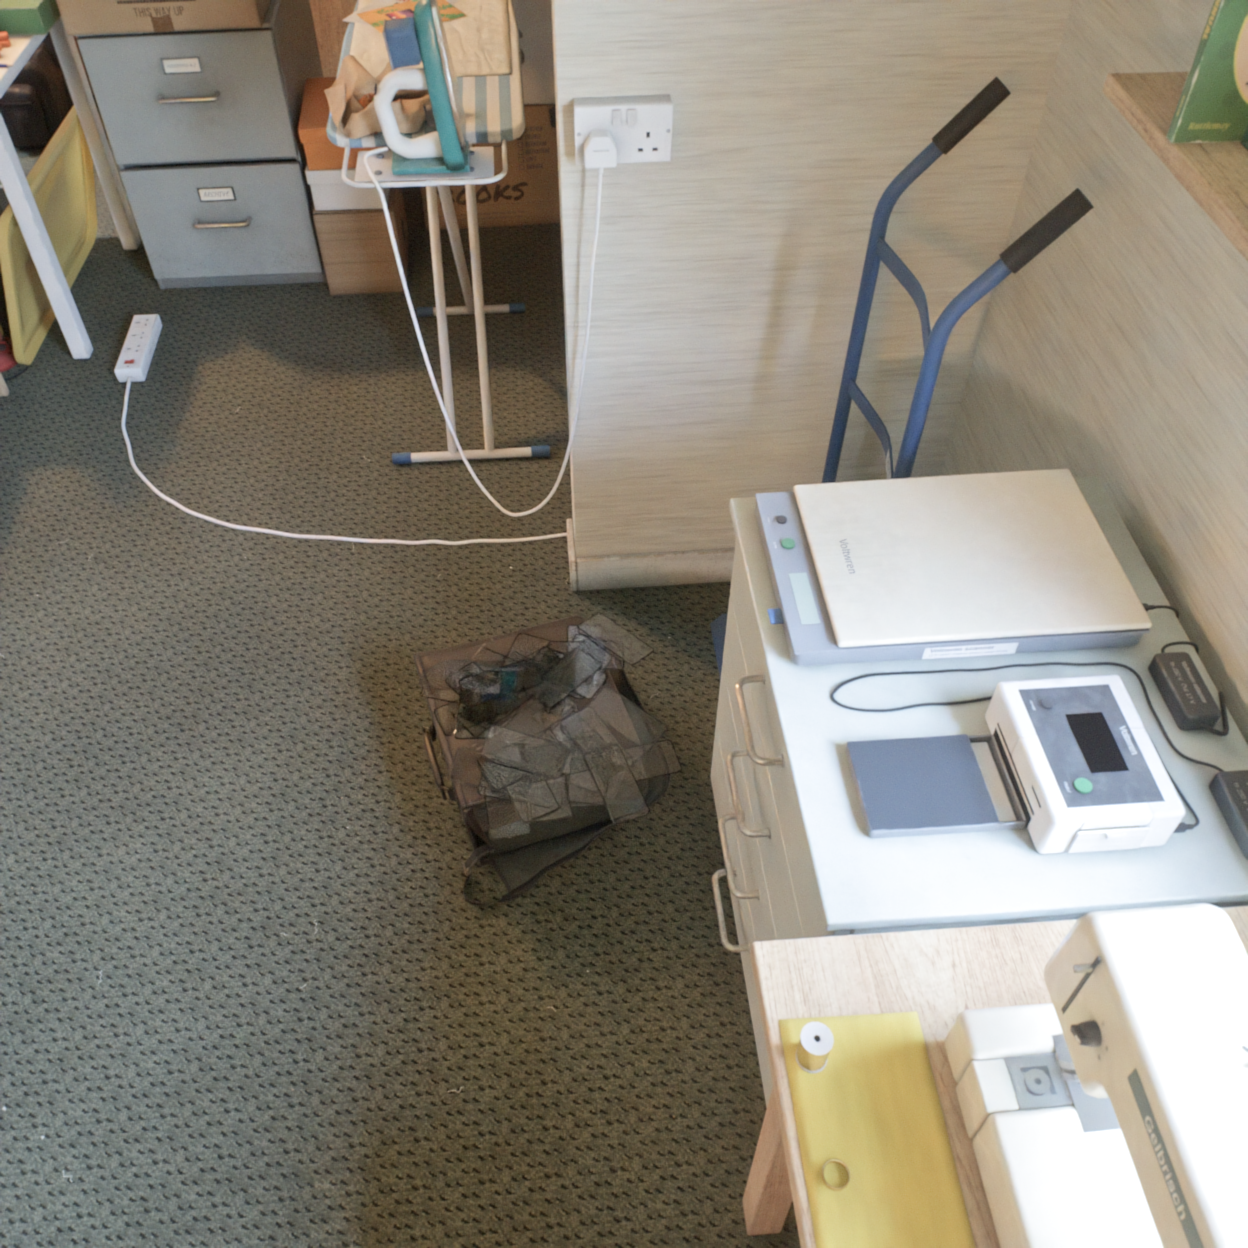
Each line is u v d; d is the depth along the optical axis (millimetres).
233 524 2592
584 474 2223
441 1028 1811
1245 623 1330
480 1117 1721
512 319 3147
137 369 2925
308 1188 1656
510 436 2806
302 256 3181
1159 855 1178
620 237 1858
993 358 2009
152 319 3071
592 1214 1632
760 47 1657
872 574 1386
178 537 2563
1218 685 1392
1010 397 1946
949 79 1714
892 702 1311
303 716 2224
